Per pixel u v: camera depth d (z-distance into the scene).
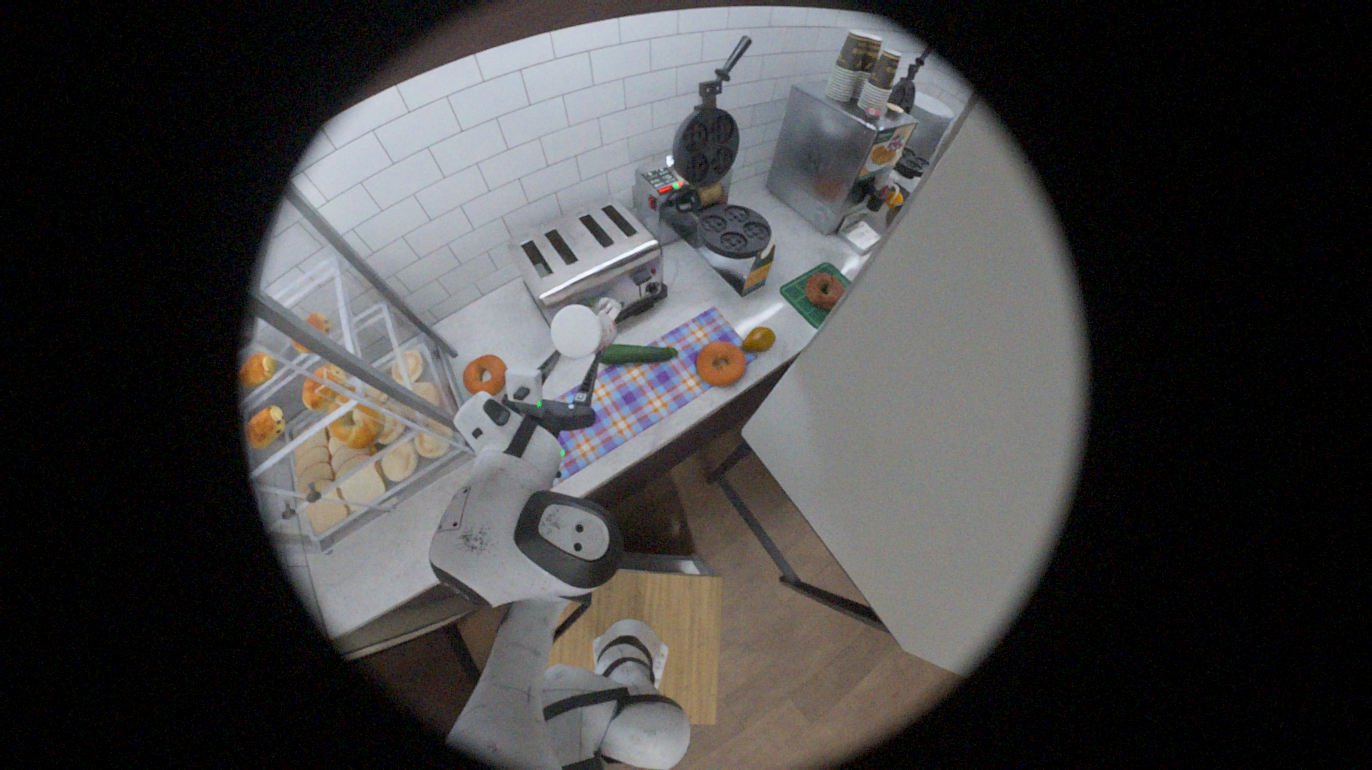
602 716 0.363
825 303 0.852
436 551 0.236
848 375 0.344
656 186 0.812
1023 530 0.214
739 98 0.829
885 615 0.540
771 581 1.329
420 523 0.646
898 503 0.366
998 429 0.208
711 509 1.468
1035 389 0.170
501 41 0.224
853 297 0.284
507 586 0.246
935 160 0.164
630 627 0.691
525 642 0.291
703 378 0.772
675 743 0.351
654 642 0.677
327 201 0.470
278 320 0.245
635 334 0.850
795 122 0.836
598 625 0.723
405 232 0.627
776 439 0.594
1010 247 0.148
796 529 1.422
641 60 0.612
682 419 0.755
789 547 1.389
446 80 0.449
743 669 1.172
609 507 1.321
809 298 0.879
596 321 0.484
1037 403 0.172
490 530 0.257
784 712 1.083
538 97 0.572
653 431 0.743
